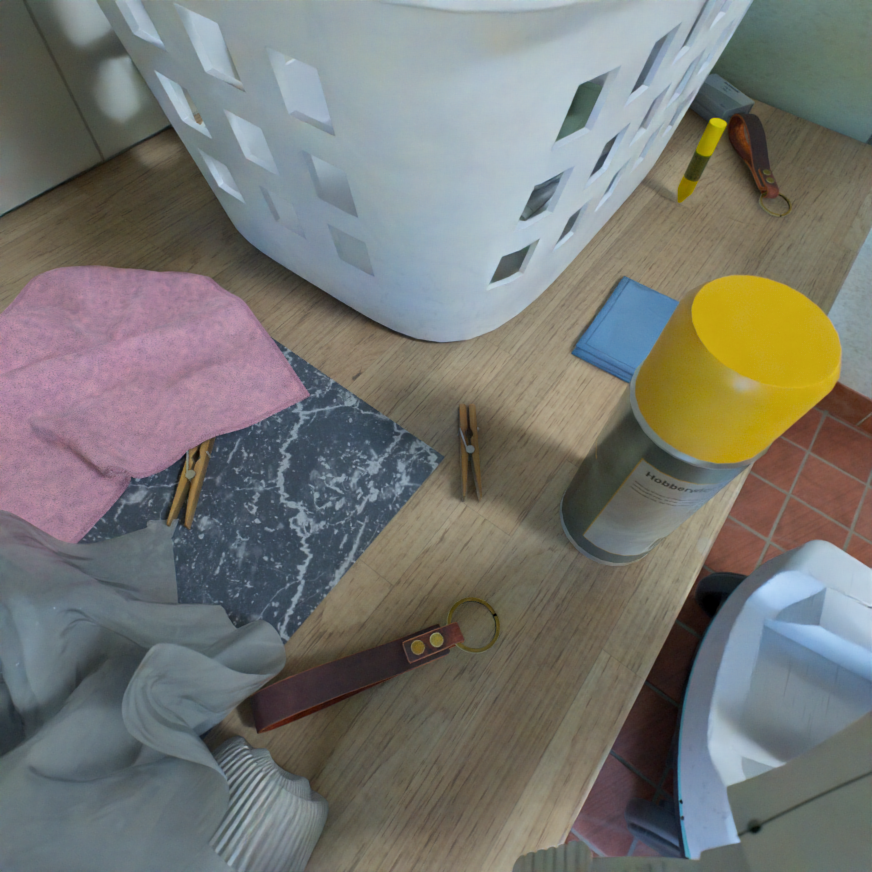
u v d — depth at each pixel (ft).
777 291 0.724
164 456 1.221
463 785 0.952
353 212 1.080
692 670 3.176
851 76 1.955
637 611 1.120
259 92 0.927
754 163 1.868
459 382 1.389
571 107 1.870
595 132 0.970
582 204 1.226
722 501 1.257
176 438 1.238
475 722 1.002
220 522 1.161
